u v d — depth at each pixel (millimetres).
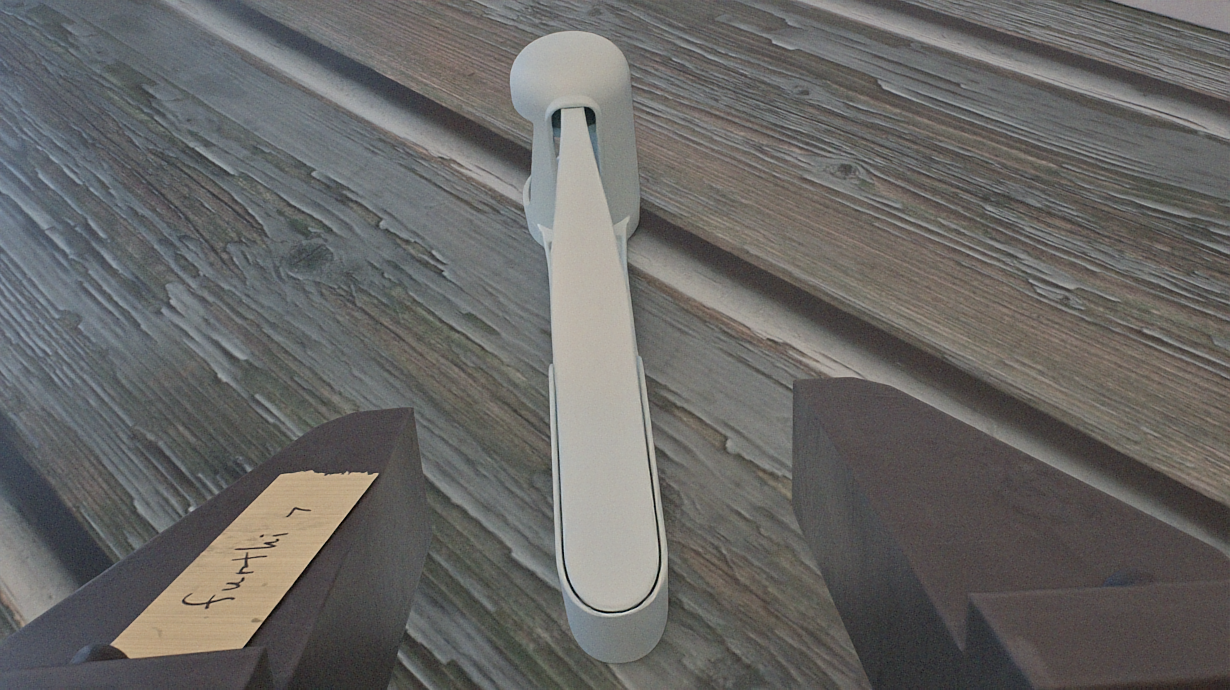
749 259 326
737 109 393
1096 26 425
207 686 76
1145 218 331
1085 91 389
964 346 293
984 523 105
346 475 126
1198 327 293
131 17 481
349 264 335
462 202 358
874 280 316
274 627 94
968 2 447
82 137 404
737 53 425
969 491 112
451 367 298
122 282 335
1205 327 293
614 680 223
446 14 466
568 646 230
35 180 383
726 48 428
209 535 114
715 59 422
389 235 346
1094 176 349
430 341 306
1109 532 102
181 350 309
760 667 224
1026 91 391
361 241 344
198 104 418
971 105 386
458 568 247
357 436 140
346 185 369
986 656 79
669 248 333
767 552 245
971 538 102
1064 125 372
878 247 327
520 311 314
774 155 368
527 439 276
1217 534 242
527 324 309
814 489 141
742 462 266
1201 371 281
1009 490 112
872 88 398
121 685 77
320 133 396
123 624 97
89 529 261
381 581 122
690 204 349
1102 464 259
